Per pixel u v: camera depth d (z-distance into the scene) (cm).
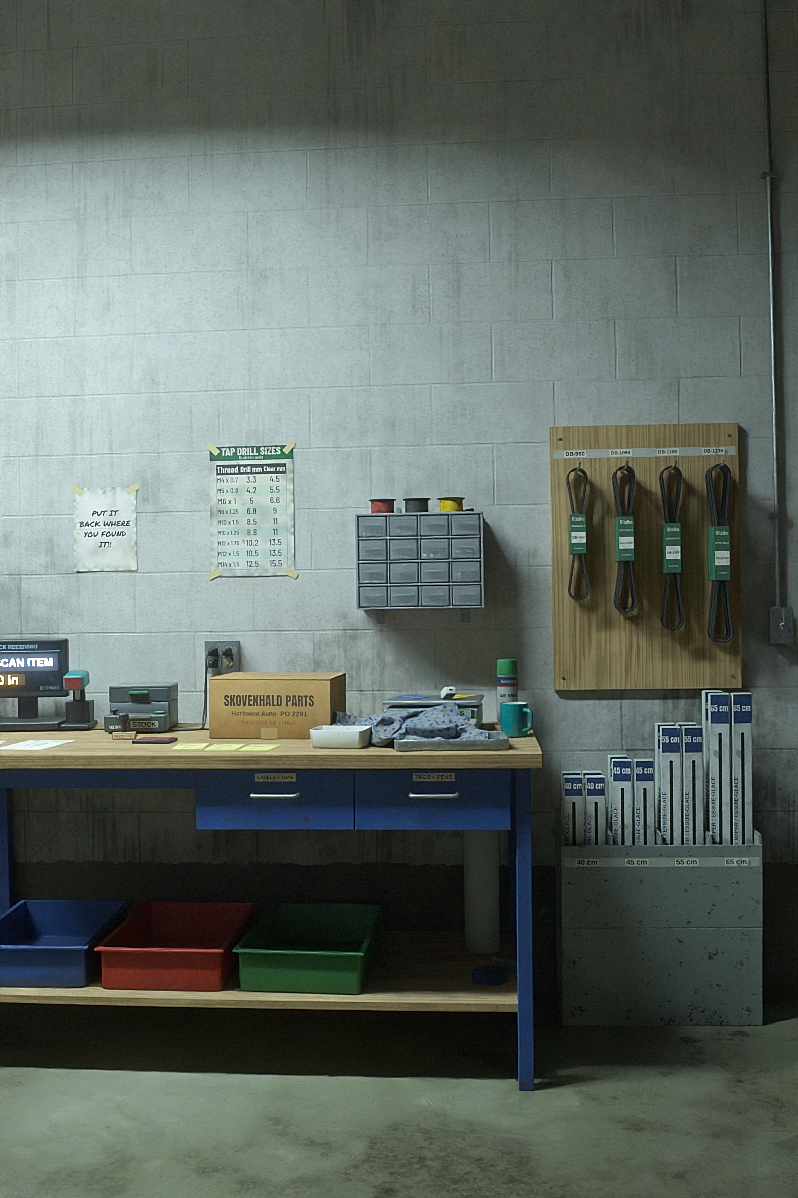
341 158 356.1
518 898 282.3
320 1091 284.2
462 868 354.3
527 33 351.3
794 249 345.3
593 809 330.7
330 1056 306.5
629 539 337.6
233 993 295.5
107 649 362.8
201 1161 248.1
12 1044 316.1
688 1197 229.2
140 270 361.4
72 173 363.0
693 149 347.5
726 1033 317.2
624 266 349.4
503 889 353.3
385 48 354.9
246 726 314.7
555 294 351.1
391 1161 247.3
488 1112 270.8
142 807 362.2
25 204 364.3
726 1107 270.3
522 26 351.4
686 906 323.3
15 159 364.5
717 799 328.0
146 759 285.4
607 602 348.2
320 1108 274.4
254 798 286.2
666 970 323.9
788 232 345.4
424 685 354.9
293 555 357.6
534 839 352.5
